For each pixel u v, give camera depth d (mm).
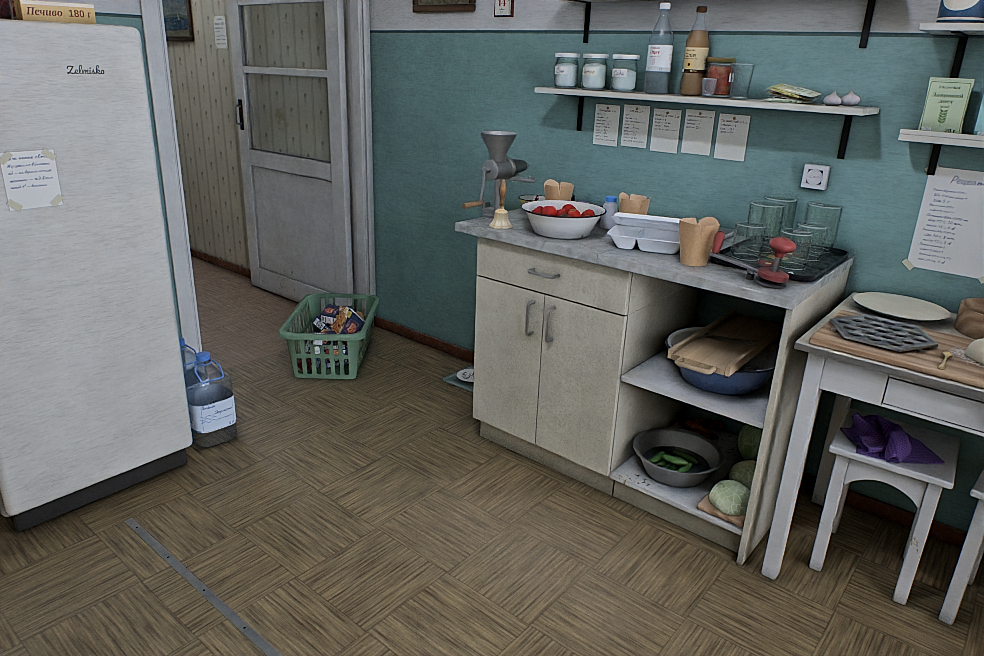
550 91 2505
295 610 1834
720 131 2344
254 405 2899
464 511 2267
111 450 2189
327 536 2124
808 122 2163
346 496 2322
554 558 2065
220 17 4052
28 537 2064
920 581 2016
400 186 3424
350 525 2178
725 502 2091
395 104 3306
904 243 2075
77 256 1968
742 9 2205
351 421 2801
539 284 2287
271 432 2697
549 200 2425
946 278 2026
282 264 4127
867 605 1919
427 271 3451
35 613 1786
